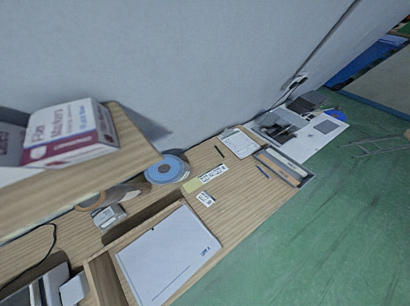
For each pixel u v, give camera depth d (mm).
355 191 1369
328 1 313
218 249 458
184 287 419
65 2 119
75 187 142
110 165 156
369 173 1482
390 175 1468
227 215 536
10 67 134
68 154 133
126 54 181
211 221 524
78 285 392
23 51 130
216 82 351
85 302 402
